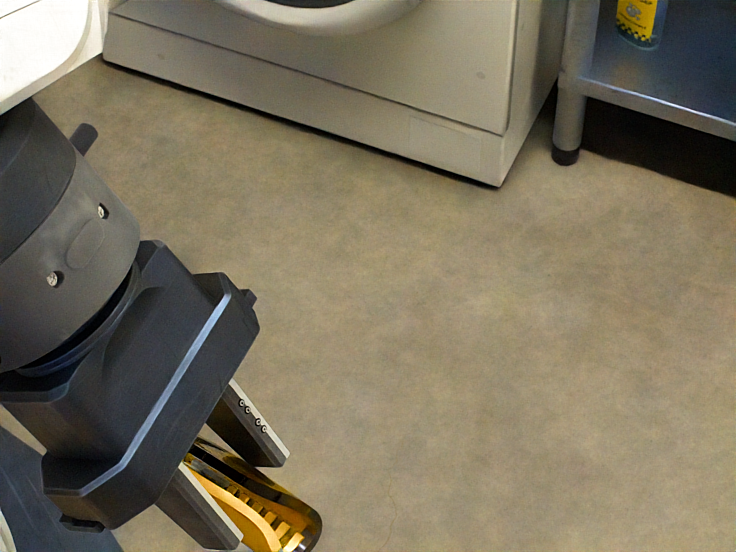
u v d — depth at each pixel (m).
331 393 1.960
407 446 1.912
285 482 1.884
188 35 2.167
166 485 0.649
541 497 1.868
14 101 0.569
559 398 1.952
